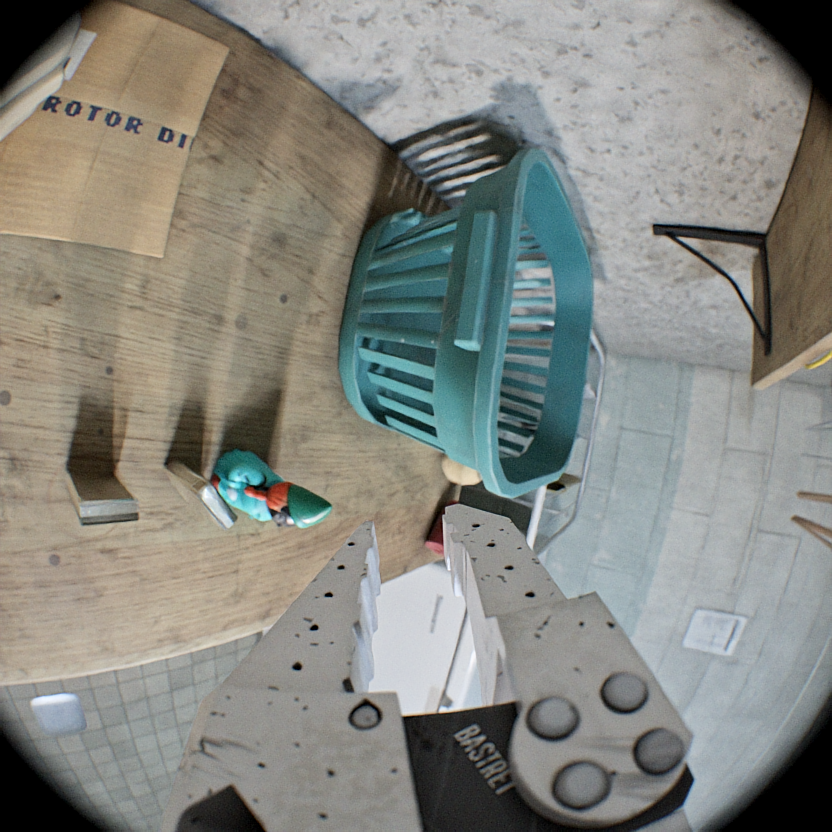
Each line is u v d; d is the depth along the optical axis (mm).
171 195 232
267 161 297
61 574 197
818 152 149
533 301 599
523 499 1469
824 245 185
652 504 1196
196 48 196
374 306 379
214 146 251
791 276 277
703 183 329
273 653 58
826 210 167
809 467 867
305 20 223
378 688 971
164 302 253
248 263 309
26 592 169
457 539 91
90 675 729
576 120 312
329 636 63
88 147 165
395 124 382
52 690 604
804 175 192
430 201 514
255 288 320
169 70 188
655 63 197
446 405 318
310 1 199
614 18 167
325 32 240
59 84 96
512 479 375
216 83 229
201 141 240
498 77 278
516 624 50
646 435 1233
